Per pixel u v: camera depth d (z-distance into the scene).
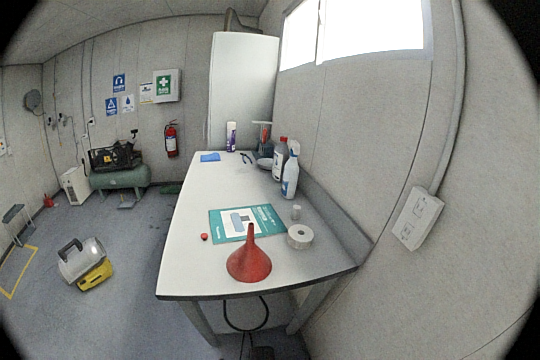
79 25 0.588
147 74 1.648
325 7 0.509
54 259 0.864
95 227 1.452
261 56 1.068
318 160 0.735
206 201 0.725
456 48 0.114
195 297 0.363
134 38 1.308
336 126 0.588
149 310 0.901
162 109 1.950
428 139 0.256
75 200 1.646
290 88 0.952
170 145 2.070
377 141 0.411
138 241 1.454
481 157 0.138
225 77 1.101
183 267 0.429
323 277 0.442
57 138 1.488
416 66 0.231
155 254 1.368
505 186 0.090
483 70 0.079
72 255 0.743
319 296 0.590
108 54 1.277
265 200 0.773
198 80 1.890
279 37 1.023
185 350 0.721
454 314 0.146
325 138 0.668
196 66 1.787
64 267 0.652
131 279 1.076
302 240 0.523
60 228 1.230
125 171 1.856
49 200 1.433
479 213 0.146
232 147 1.298
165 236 1.589
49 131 1.353
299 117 0.879
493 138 0.105
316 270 0.462
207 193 0.782
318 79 0.654
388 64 0.307
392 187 0.373
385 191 0.397
